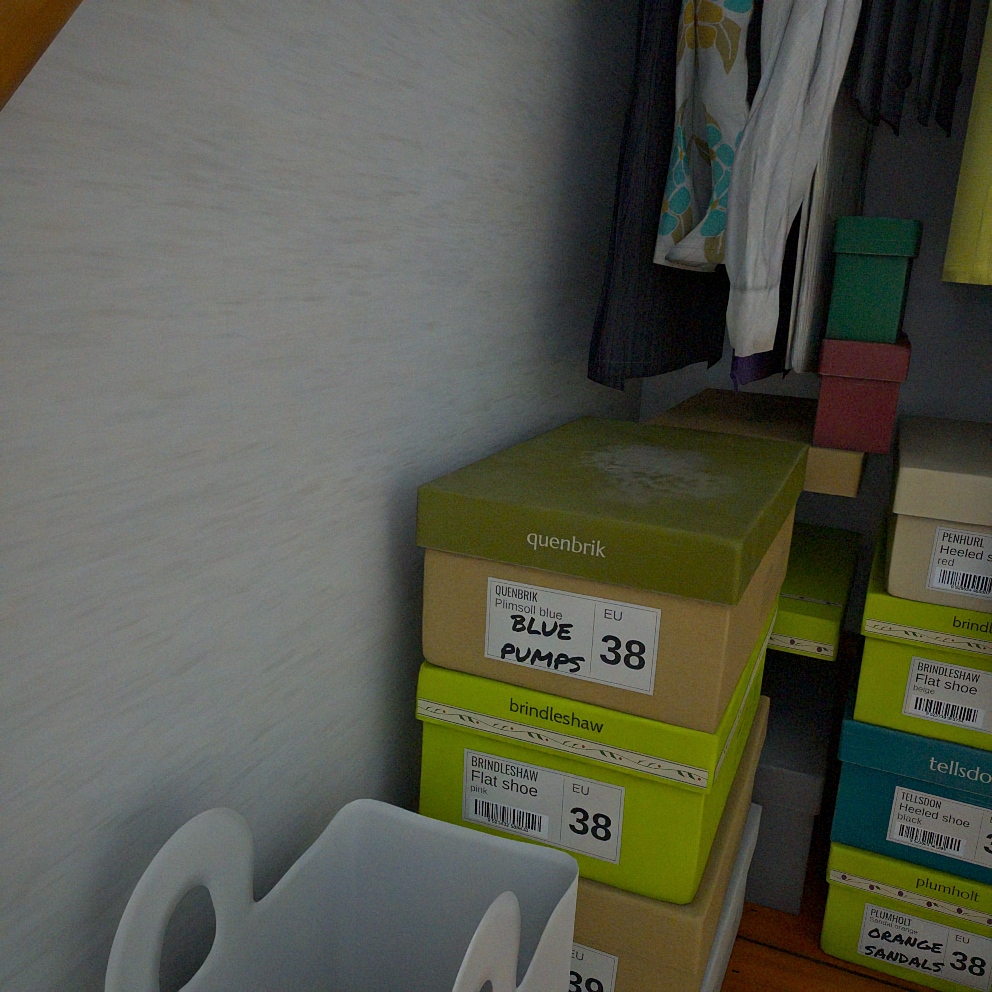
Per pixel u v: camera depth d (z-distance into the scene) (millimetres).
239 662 486
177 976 476
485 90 656
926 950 817
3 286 326
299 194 475
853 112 846
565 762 577
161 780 442
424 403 639
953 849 792
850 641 1166
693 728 536
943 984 817
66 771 386
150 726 429
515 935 406
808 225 741
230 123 420
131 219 375
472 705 589
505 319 750
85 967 413
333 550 556
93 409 371
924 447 824
